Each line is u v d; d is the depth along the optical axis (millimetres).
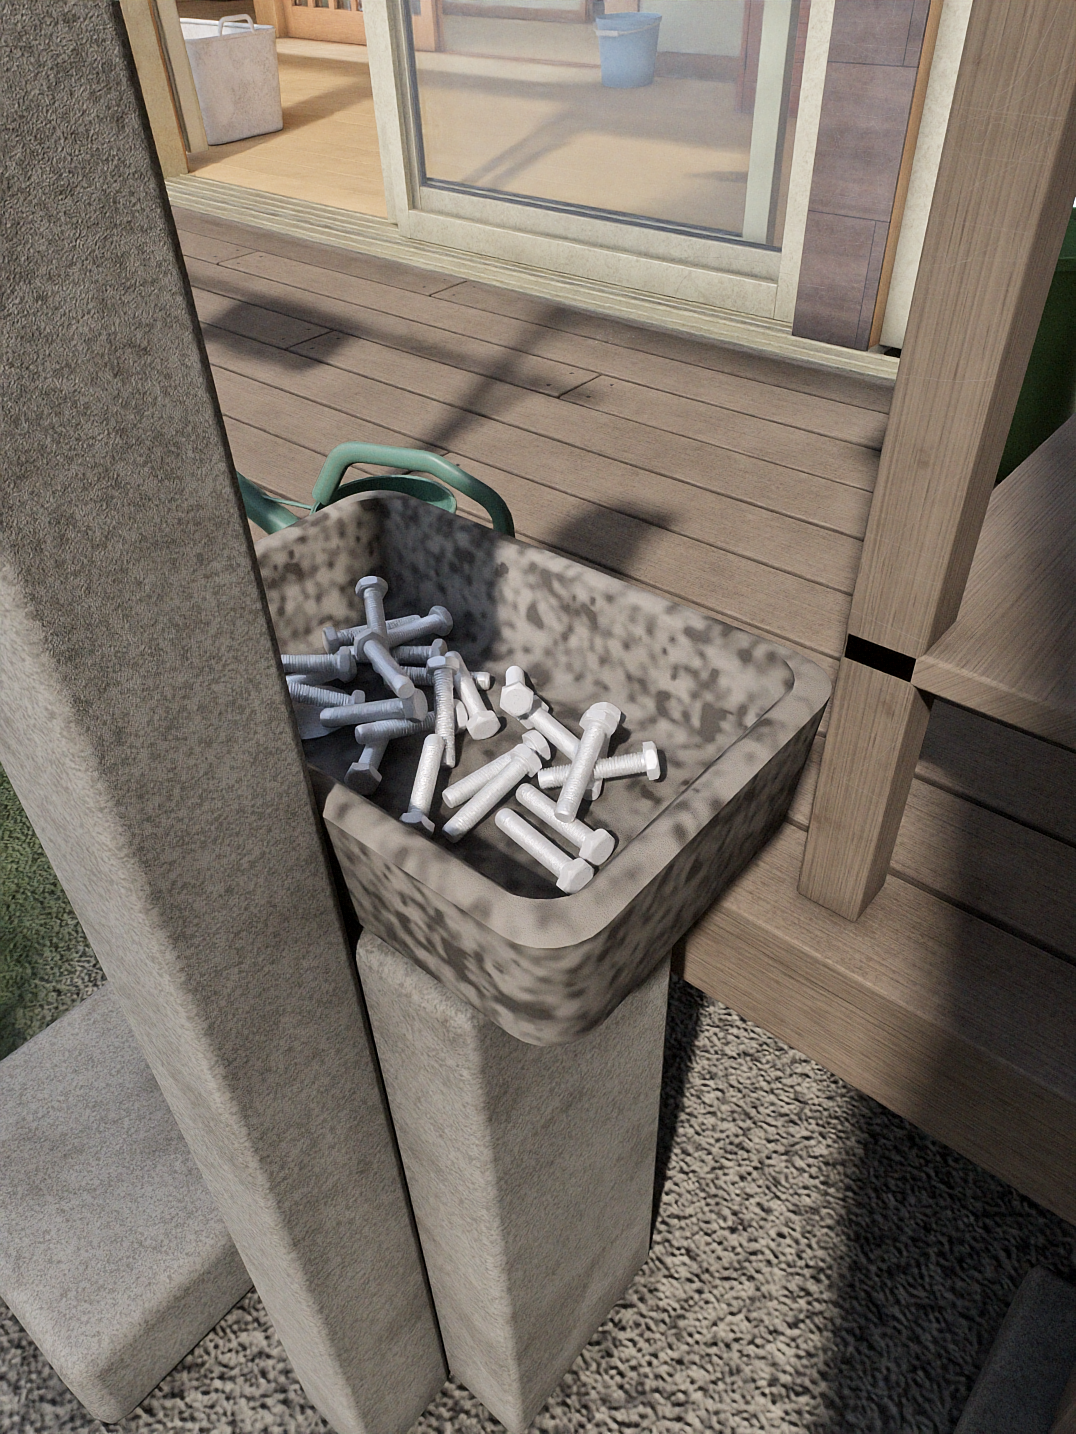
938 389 489
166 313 324
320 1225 632
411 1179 699
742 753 500
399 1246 732
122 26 285
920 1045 697
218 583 380
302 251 2040
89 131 287
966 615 599
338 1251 664
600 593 623
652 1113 813
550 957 426
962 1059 658
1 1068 1044
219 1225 918
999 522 680
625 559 1107
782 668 559
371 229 2128
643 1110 791
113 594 348
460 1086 548
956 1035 652
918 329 481
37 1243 910
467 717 622
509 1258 686
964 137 431
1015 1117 673
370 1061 601
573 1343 900
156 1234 911
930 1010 665
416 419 1407
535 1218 695
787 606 1027
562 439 1345
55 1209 932
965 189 440
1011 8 400
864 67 1351
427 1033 540
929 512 524
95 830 393
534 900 432
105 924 468
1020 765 838
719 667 585
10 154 275
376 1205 679
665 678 615
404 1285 766
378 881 488
